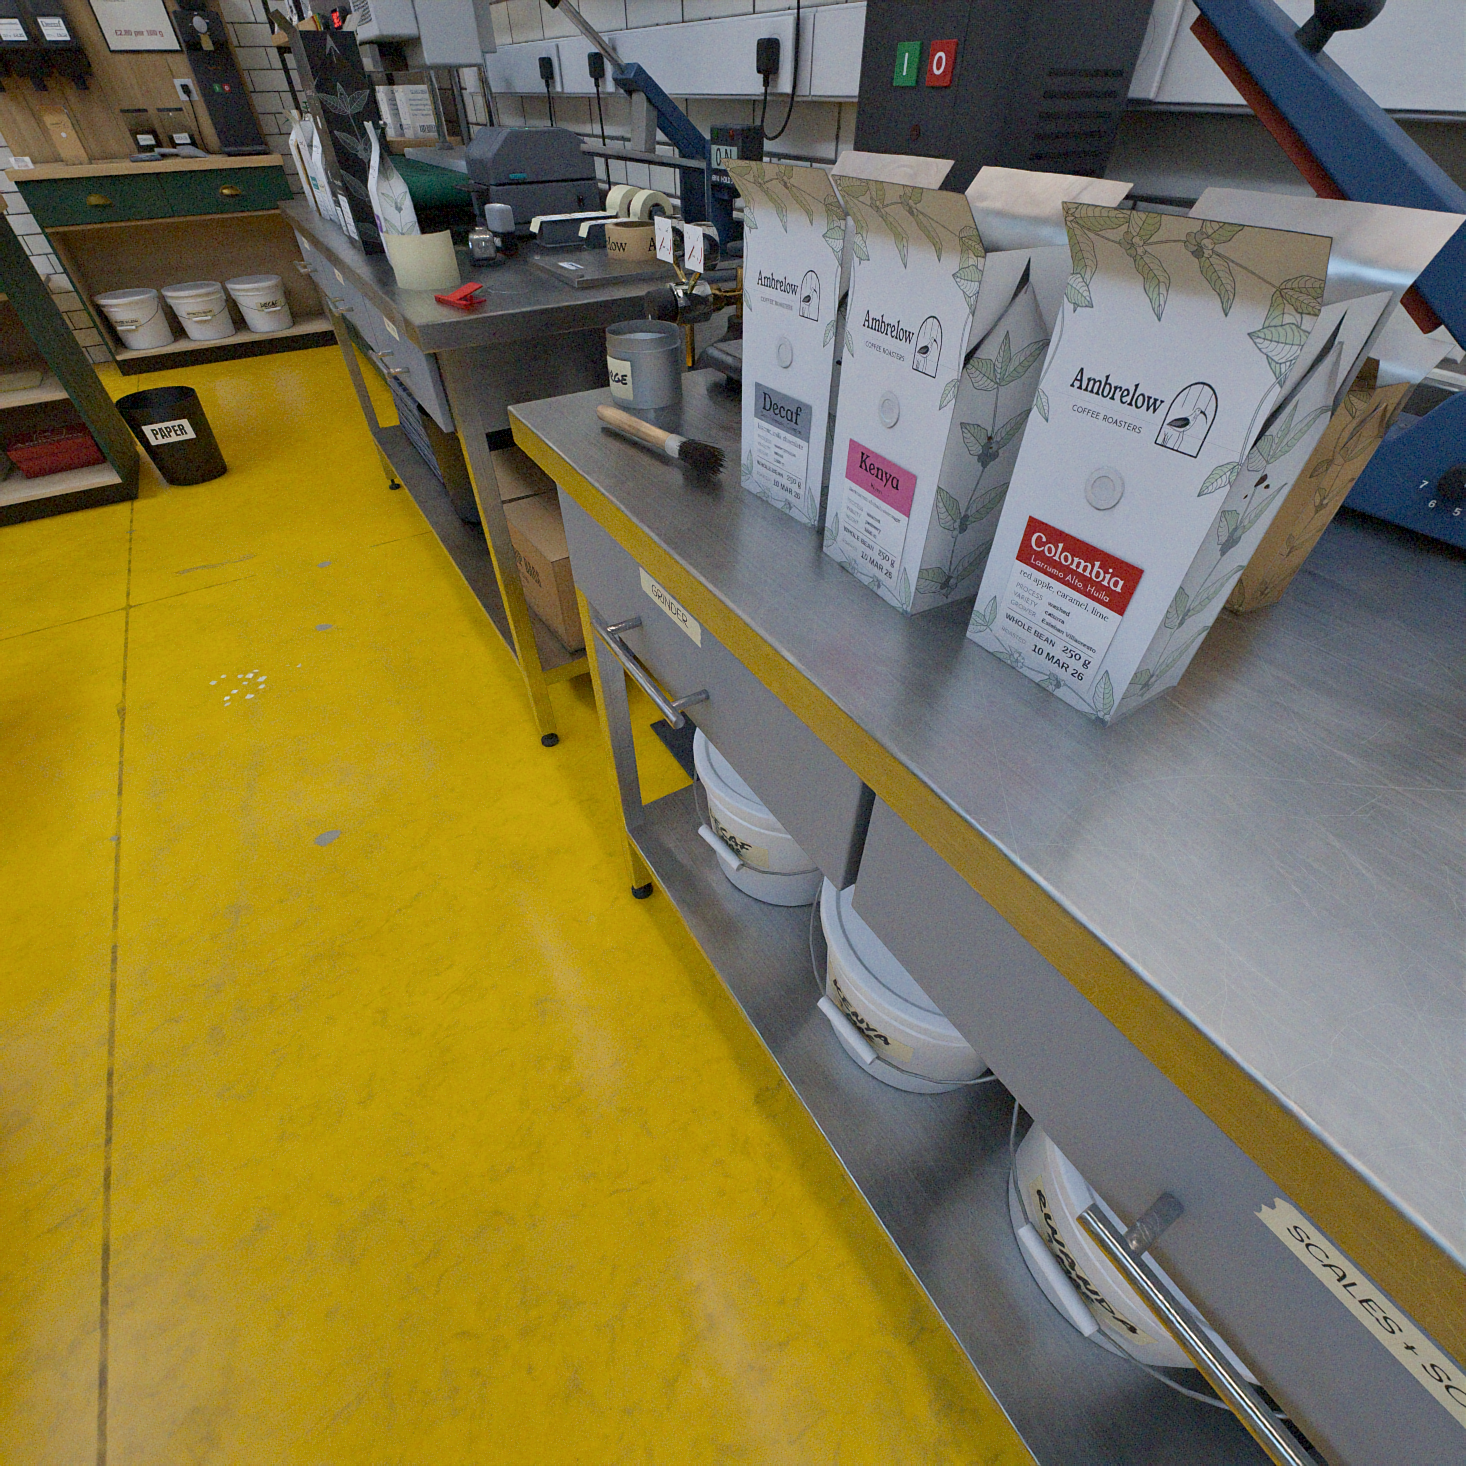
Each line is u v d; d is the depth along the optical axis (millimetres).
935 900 394
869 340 386
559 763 1601
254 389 3578
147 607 2085
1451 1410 231
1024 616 380
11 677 1841
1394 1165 216
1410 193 460
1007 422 373
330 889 1353
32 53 3068
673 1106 1065
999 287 320
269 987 1206
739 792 922
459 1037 1143
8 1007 1179
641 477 594
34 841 1439
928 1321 877
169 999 1190
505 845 1430
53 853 1417
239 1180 992
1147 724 365
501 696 1776
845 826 455
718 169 1173
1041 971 336
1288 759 346
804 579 472
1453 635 424
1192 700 379
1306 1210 237
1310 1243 257
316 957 1248
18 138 3314
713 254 877
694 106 1330
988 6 552
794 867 980
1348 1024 249
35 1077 1095
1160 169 731
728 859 994
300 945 1265
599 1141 1030
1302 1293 270
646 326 728
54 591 2155
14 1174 996
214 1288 902
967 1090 873
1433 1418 239
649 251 1251
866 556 455
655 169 1519
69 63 3143
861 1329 872
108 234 3664
